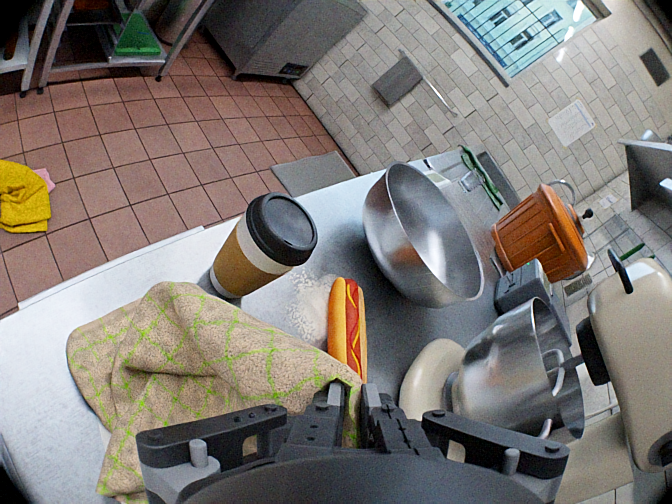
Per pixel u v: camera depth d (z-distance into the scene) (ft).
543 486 0.236
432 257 2.111
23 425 0.477
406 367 1.578
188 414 0.751
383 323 1.620
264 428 0.361
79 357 0.631
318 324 1.339
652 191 3.807
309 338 1.274
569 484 1.143
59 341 0.656
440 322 1.997
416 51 7.312
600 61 5.345
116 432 0.580
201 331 0.634
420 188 2.052
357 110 8.496
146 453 0.249
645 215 3.709
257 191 6.054
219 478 0.230
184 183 4.971
